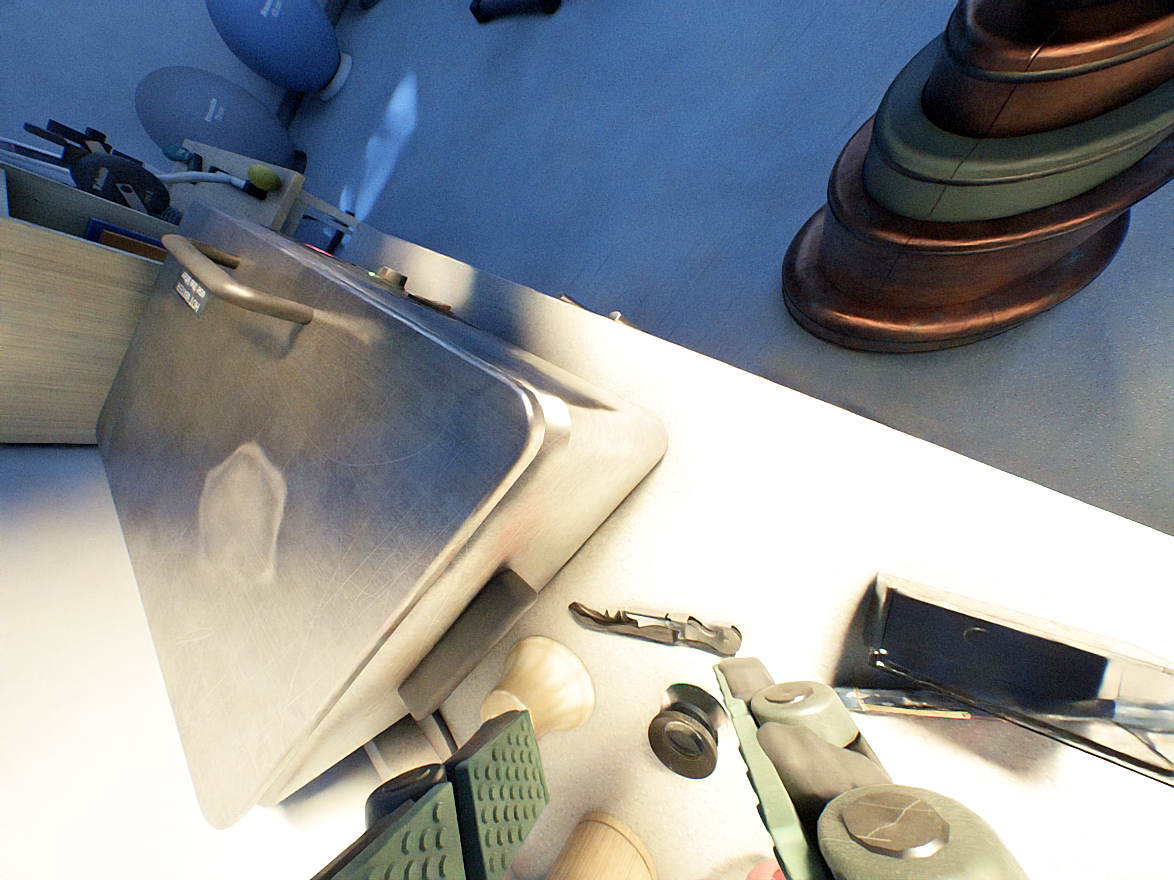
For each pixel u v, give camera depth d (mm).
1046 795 171
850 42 1051
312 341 213
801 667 221
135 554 311
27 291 398
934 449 205
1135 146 398
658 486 276
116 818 250
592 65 1500
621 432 191
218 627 224
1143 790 159
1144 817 158
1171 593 162
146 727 296
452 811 74
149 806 261
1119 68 342
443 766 84
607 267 1344
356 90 2451
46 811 241
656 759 253
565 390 170
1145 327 731
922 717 194
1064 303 787
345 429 186
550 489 160
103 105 2344
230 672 210
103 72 2270
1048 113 389
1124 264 754
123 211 730
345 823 294
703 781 238
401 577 153
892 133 479
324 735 191
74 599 354
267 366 237
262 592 204
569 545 257
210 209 331
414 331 169
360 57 2484
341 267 293
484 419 142
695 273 1184
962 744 186
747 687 81
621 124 1395
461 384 150
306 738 179
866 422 221
